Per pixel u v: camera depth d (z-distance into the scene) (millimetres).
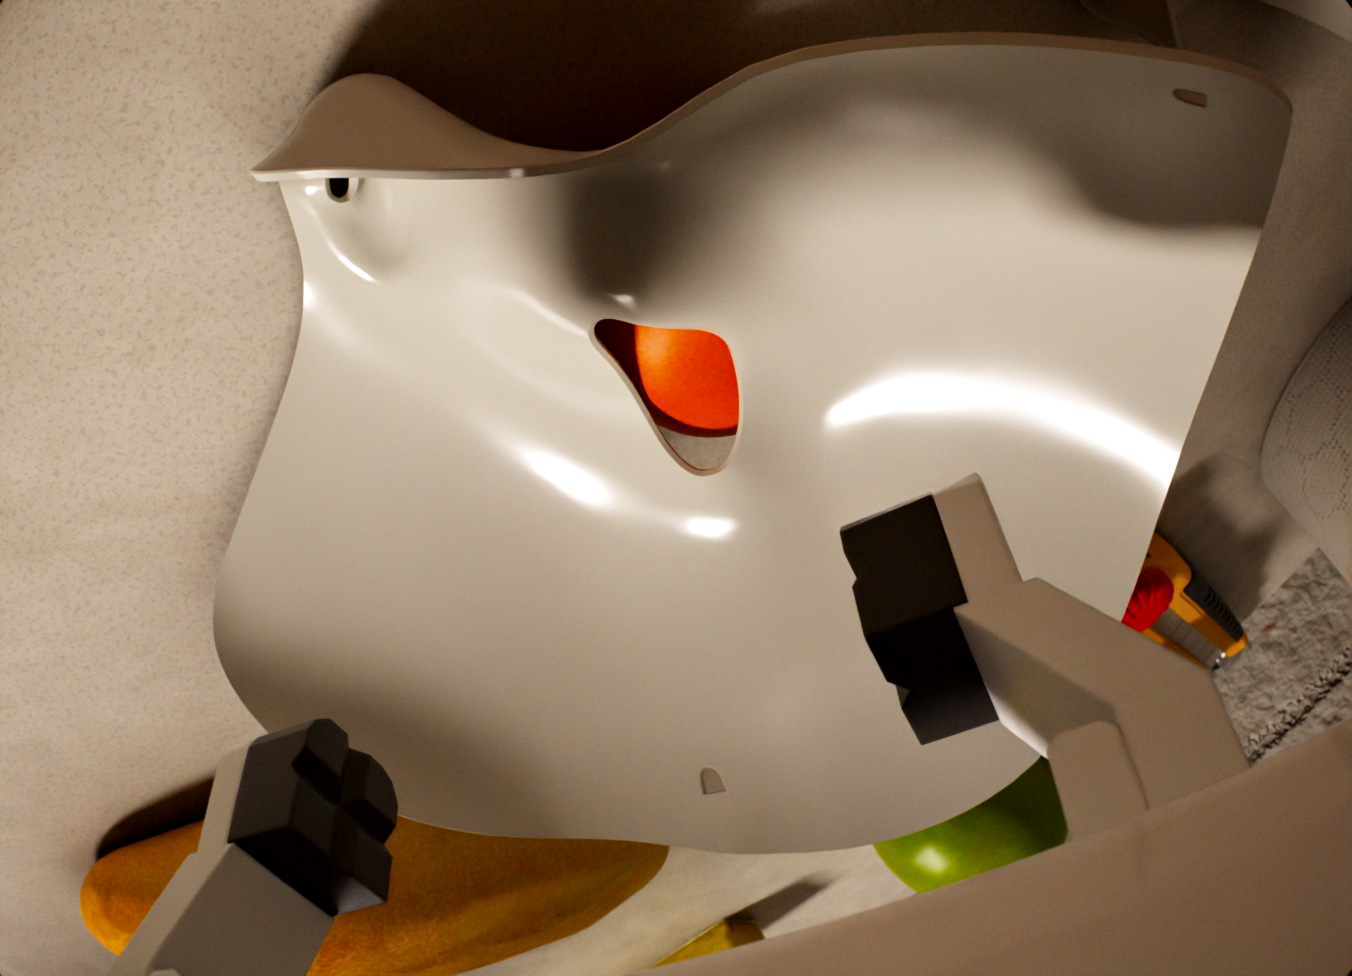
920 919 65
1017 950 60
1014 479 166
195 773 243
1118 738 76
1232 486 358
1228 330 290
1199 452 330
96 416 171
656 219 140
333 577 199
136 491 185
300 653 201
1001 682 96
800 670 188
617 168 134
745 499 183
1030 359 155
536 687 205
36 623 194
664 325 149
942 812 183
